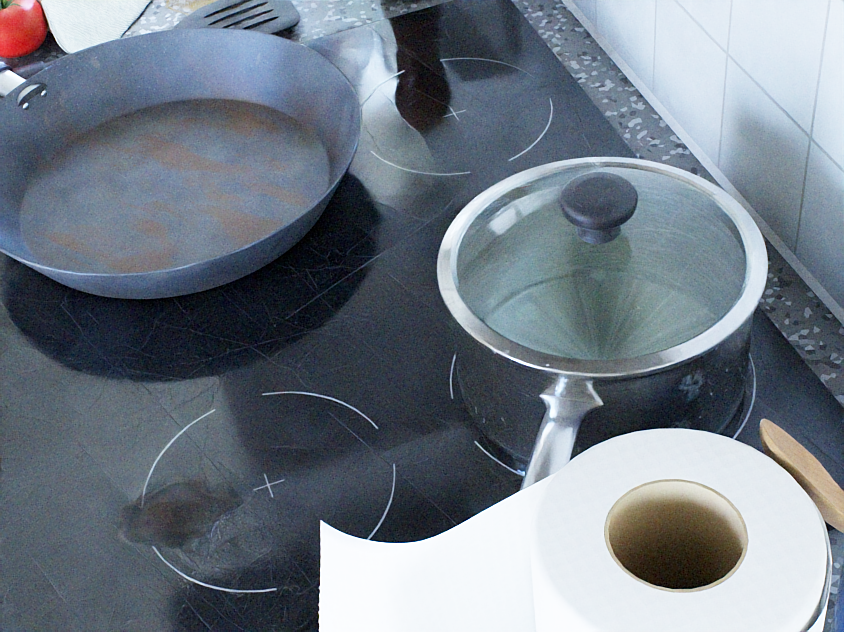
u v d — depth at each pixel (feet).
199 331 2.918
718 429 2.538
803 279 2.884
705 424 2.488
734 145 3.026
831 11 2.488
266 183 3.233
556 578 1.402
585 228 2.370
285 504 2.563
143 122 3.454
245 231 3.114
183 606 2.423
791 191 2.840
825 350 2.737
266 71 3.436
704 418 2.473
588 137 3.267
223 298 2.985
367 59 3.591
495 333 2.372
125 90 3.480
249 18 3.785
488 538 1.585
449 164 3.245
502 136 3.303
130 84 3.481
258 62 3.441
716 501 1.466
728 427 2.594
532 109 3.368
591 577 1.399
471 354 2.476
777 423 2.590
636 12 3.313
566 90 3.410
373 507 2.538
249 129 3.392
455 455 2.608
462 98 3.428
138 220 3.178
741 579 1.381
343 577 1.581
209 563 2.483
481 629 1.695
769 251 2.956
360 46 3.637
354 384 2.765
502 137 3.300
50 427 2.760
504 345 2.354
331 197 3.101
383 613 1.555
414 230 3.087
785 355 2.711
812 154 2.710
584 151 3.231
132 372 2.849
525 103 3.388
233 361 2.844
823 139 2.651
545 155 3.234
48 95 3.393
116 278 2.840
